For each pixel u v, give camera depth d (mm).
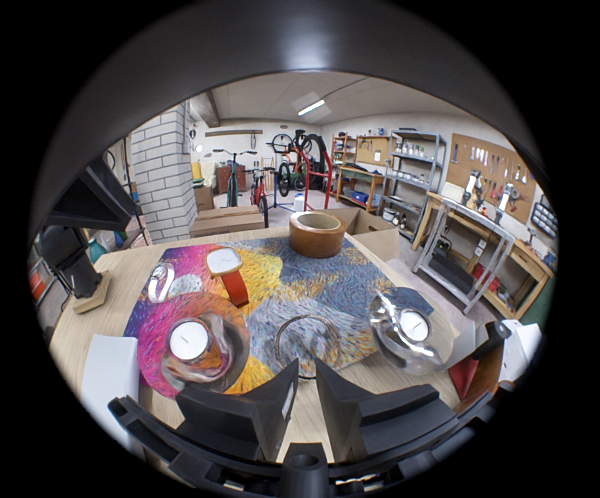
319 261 251
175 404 58
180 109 614
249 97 2049
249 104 2428
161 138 617
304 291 194
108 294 129
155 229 890
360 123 2838
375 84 1175
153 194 773
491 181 792
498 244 658
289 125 3991
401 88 1030
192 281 191
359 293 191
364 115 2560
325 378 60
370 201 2688
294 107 2708
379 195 2975
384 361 110
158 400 54
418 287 1219
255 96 2029
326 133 4184
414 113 1563
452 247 1616
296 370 75
